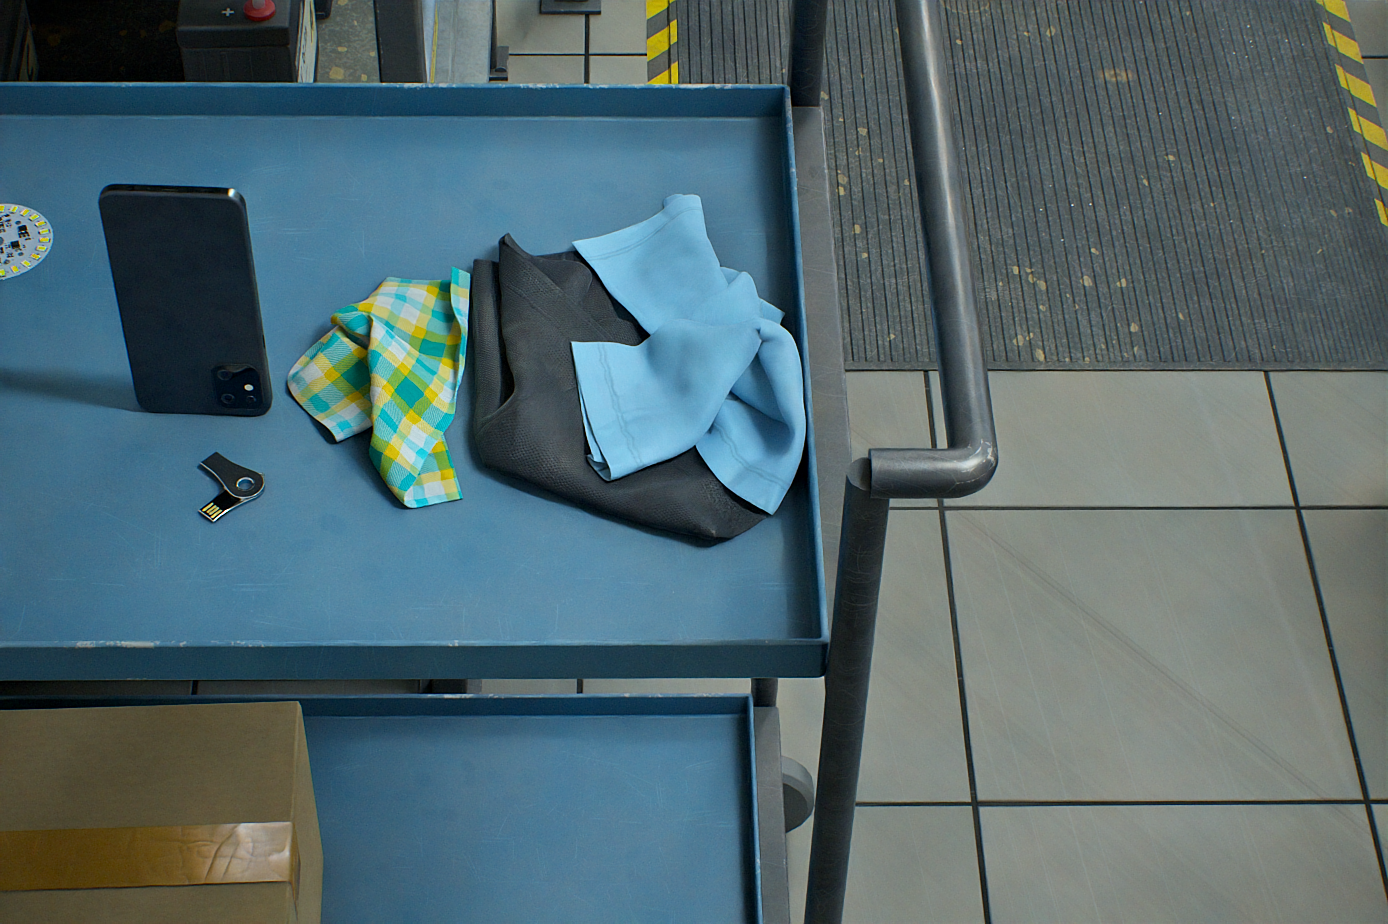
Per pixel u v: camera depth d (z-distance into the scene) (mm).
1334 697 2322
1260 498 2481
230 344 1433
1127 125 2841
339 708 2103
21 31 1984
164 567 1399
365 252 1569
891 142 2815
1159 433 2536
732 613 1386
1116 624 2373
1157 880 2188
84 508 1426
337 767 2077
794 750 2270
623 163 1628
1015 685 2324
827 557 1403
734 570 1406
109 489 1436
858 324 2625
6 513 1422
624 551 1413
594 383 1478
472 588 1393
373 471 1449
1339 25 2974
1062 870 2193
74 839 1787
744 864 2024
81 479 1440
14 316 1525
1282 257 2705
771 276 1562
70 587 1388
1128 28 2957
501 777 2074
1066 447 2521
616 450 1443
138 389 1461
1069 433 2534
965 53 2919
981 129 2833
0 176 1608
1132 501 2476
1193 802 2244
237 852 1783
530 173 1620
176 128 1642
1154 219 2741
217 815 1803
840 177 2773
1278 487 2492
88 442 1459
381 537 1416
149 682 2305
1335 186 2782
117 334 1517
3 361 1500
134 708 1864
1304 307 2653
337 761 2081
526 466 1434
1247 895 2179
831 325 1523
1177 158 2808
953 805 2237
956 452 1225
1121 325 2630
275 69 1862
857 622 1296
